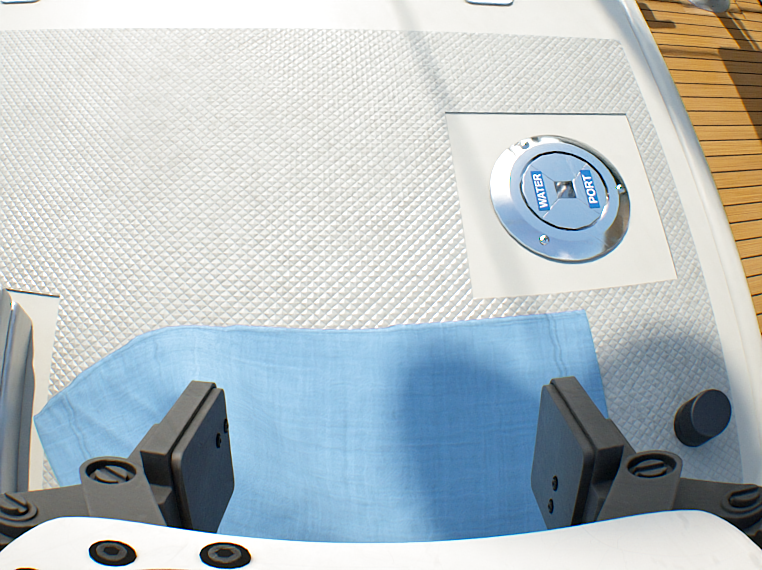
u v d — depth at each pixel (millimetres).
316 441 277
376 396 297
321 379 302
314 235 360
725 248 366
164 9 477
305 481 252
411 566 61
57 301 318
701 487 83
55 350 297
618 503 79
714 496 79
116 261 338
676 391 300
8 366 267
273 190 378
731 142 1699
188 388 130
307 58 450
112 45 448
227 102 420
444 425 288
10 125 393
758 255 1438
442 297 339
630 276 352
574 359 313
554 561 58
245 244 353
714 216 383
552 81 452
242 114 414
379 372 306
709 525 57
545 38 482
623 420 290
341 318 328
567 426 110
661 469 87
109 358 297
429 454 277
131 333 311
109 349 303
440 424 288
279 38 462
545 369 309
